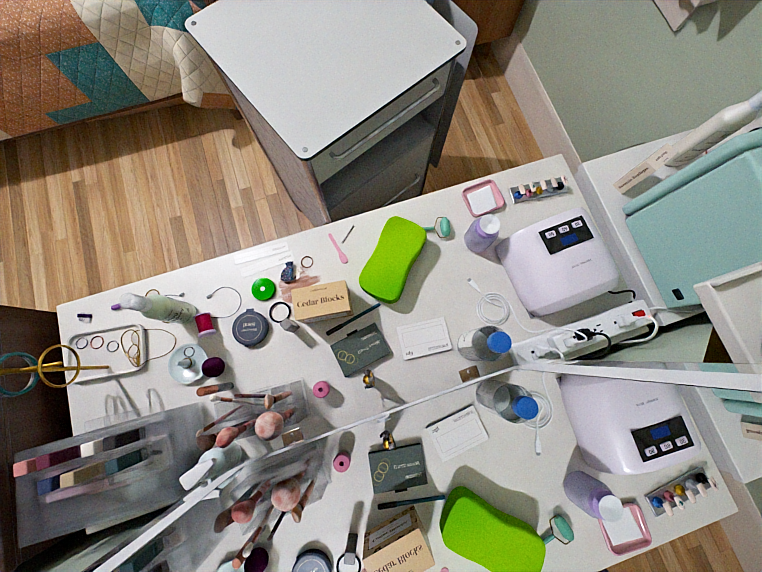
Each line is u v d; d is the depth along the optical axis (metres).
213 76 1.326
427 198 0.754
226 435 0.474
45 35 1.087
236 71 0.669
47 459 0.462
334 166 0.754
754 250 0.520
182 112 1.644
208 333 0.657
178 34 1.168
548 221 0.651
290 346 0.678
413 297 0.705
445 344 0.678
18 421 0.586
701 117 0.945
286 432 0.639
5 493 0.526
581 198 0.762
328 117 0.651
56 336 0.707
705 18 0.866
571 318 0.702
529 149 1.638
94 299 0.690
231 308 0.692
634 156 0.788
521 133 1.657
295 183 1.018
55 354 0.693
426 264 0.721
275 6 0.706
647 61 1.038
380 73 0.675
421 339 0.679
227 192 1.557
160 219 1.522
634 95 1.112
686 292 0.648
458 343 0.667
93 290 1.446
